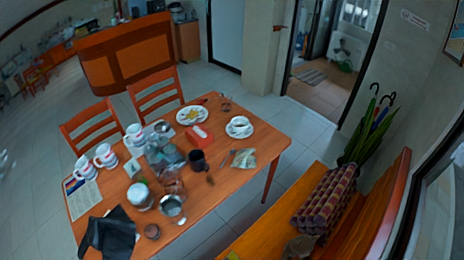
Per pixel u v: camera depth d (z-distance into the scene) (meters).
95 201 0.752
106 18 5.202
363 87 1.665
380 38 1.224
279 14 1.768
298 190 1.205
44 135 2.114
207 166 0.819
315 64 3.603
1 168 1.619
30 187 1.511
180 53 3.142
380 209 0.648
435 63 0.861
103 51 2.101
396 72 1.292
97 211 0.723
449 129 0.430
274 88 2.629
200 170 0.860
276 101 2.570
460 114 0.364
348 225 1.046
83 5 4.064
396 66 1.259
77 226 0.662
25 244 1.068
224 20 2.506
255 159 0.891
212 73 3.061
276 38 2.014
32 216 1.290
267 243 0.990
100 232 0.610
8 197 1.344
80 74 3.508
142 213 0.741
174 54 3.004
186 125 1.087
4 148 1.920
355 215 1.087
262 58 2.210
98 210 0.727
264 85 2.465
